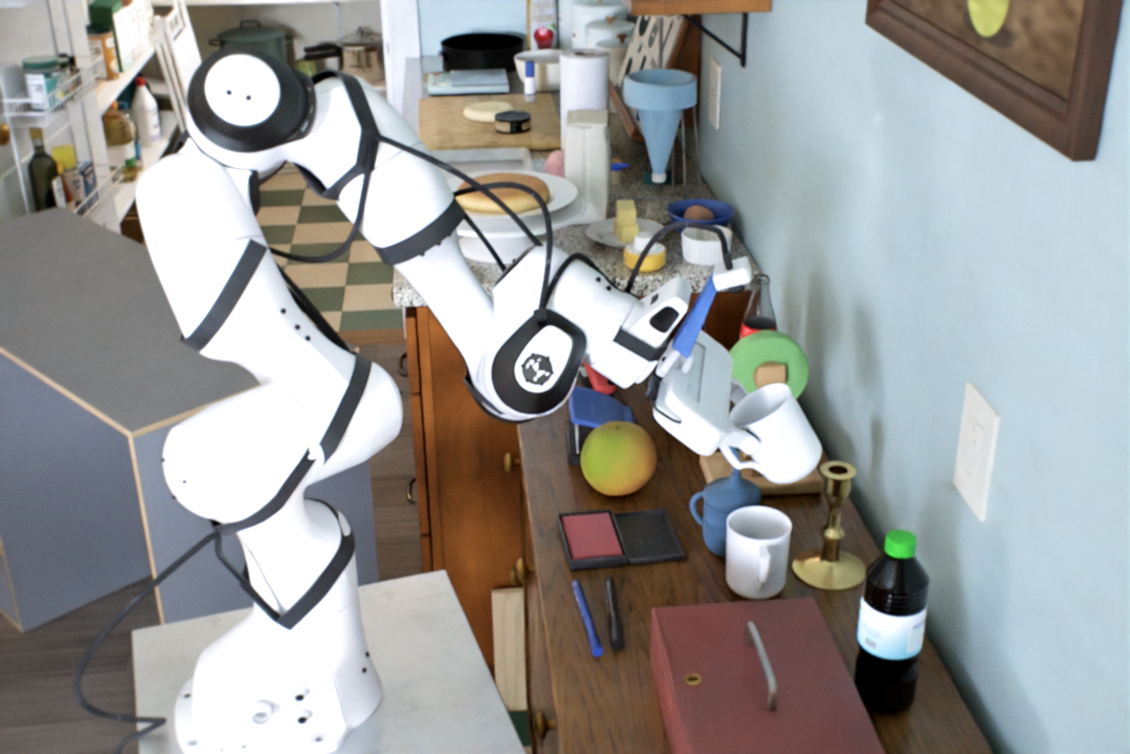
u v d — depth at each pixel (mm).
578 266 1393
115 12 4605
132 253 2850
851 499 1850
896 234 1607
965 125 1378
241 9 5787
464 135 3032
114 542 2993
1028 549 1279
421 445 2394
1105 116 1088
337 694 1405
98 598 3009
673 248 2409
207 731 1404
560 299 1375
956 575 1470
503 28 3852
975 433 1378
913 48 1445
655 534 1684
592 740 1347
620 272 2306
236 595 2379
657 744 1341
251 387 2261
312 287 4690
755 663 1334
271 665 1390
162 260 1300
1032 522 1267
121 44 4637
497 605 2511
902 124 1566
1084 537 1163
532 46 3726
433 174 1360
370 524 2564
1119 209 1073
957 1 1354
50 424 2791
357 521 2537
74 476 2870
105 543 2977
